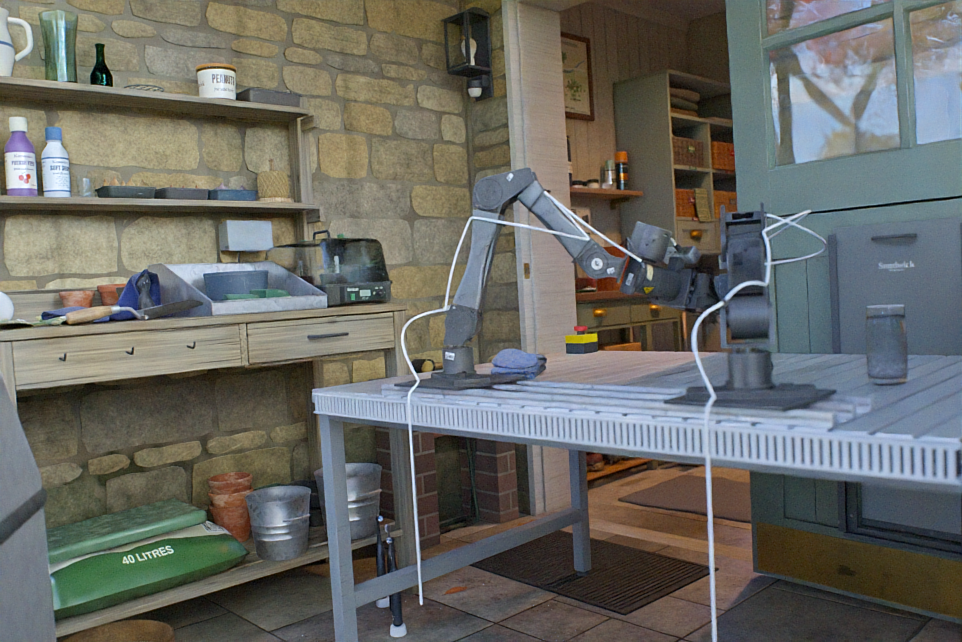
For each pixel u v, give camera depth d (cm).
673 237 413.6
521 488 334.4
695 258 161.7
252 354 214.7
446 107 334.5
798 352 230.9
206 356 206.1
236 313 212.8
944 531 202.9
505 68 323.5
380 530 250.0
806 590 232.9
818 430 108.7
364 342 239.0
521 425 142.0
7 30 213.0
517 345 330.6
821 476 109.8
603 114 429.4
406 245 319.2
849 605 220.7
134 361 193.7
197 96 245.0
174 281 224.0
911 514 209.3
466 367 167.0
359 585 197.6
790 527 235.2
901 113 203.3
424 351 325.7
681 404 122.8
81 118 237.8
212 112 259.8
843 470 103.6
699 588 240.4
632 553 274.1
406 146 319.8
